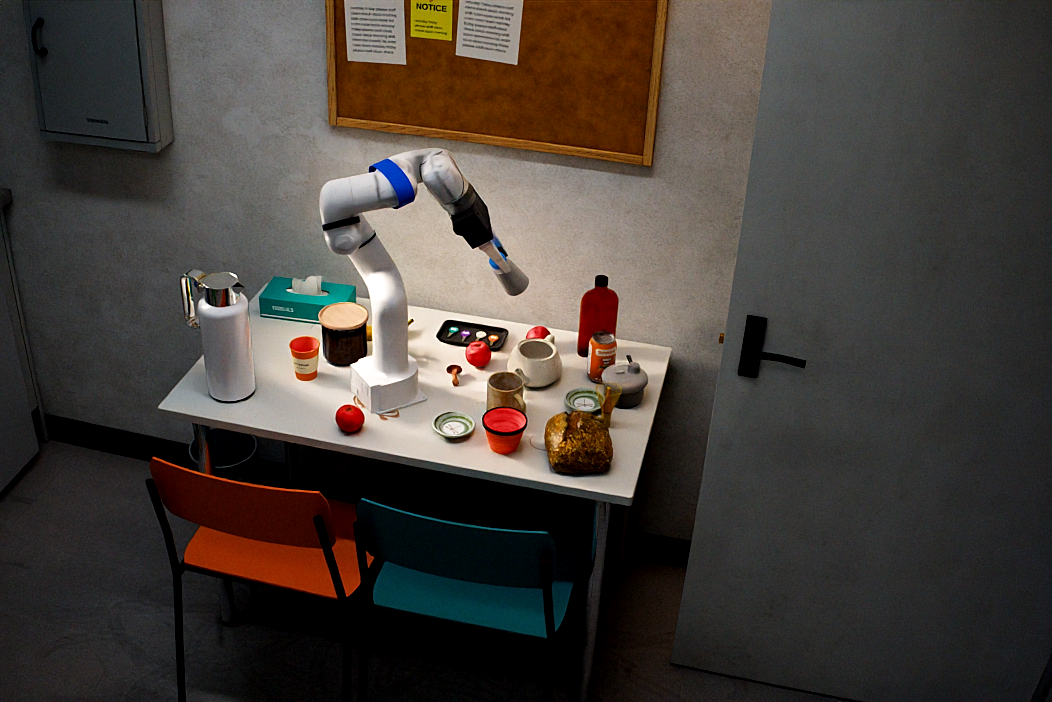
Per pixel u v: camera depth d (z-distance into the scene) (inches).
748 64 101.45
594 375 110.52
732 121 104.53
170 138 117.96
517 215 114.48
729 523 108.23
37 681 112.29
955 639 108.33
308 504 92.74
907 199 87.93
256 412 104.52
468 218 98.07
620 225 112.50
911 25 81.15
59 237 129.08
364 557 94.80
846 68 84.10
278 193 119.40
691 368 118.87
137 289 130.24
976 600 105.35
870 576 107.12
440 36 106.05
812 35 83.55
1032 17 78.37
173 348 133.45
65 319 135.22
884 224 89.48
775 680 117.00
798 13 83.00
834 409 99.09
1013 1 78.20
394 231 118.60
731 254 111.35
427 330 117.75
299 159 116.78
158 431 140.90
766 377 99.28
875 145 86.48
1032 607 104.08
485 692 115.51
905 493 101.47
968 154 84.79
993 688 110.25
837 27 82.73
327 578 103.77
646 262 113.89
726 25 100.10
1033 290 88.74
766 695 116.50
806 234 91.70
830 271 92.75
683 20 100.77
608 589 129.01
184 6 110.76
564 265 116.15
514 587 104.36
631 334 118.45
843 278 92.75
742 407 101.44
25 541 129.75
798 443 101.79
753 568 110.23
